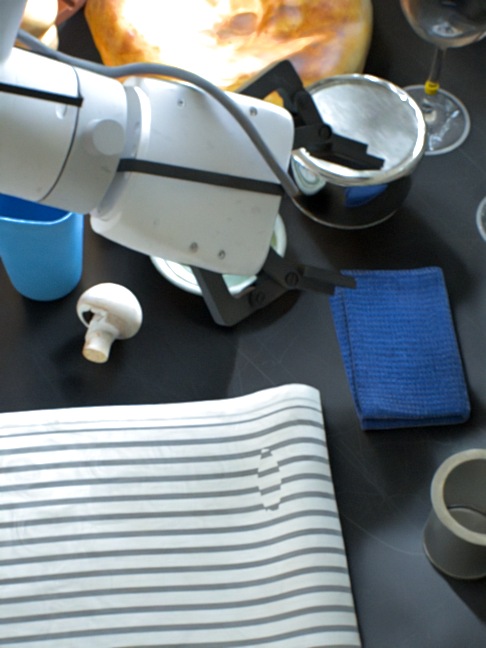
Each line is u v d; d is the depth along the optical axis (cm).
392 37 100.5
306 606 75.3
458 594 77.8
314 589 75.7
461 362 86.0
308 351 86.1
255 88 73.5
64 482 80.2
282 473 79.7
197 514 79.4
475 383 85.2
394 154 85.2
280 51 94.4
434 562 78.1
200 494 80.1
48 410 82.6
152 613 76.2
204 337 86.5
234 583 77.2
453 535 73.8
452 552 75.4
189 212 70.8
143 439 81.7
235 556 78.1
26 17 84.0
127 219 69.6
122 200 68.7
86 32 100.1
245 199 72.4
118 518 79.2
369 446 82.7
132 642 75.3
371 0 102.5
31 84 64.7
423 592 77.8
